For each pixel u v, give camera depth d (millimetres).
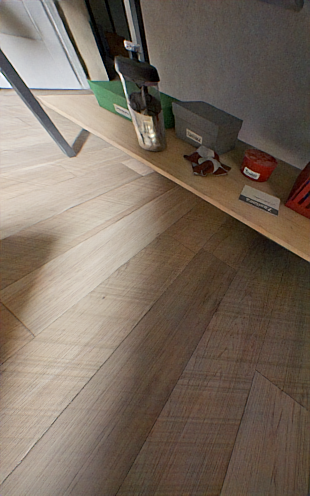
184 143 554
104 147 786
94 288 391
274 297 489
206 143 509
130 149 446
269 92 601
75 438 252
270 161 480
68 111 501
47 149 675
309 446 307
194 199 696
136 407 286
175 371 329
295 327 446
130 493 234
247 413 315
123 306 380
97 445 252
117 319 361
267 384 351
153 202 625
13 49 871
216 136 465
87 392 284
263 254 589
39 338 313
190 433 282
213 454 274
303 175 461
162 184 710
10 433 241
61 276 389
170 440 272
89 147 756
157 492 239
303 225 412
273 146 733
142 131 411
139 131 415
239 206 398
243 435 296
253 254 578
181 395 309
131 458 252
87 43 1179
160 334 363
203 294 443
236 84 641
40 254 409
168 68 742
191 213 636
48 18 927
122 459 250
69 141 748
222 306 435
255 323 427
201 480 255
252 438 296
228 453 278
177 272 466
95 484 232
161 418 285
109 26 2278
